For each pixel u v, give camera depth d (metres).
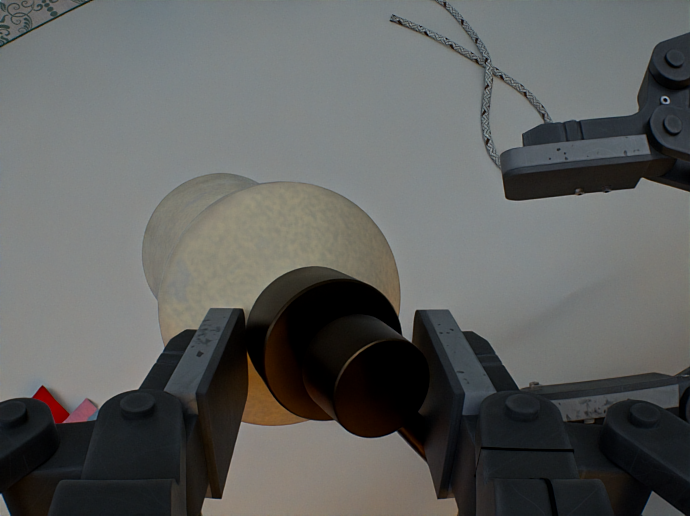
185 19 0.583
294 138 0.540
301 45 0.569
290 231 0.117
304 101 0.551
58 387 0.480
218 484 0.075
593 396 0.093
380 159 0.534
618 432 0.056
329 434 0.471
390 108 0.548
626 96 0.555
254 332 0.101
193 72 0.563
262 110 0.549
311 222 0.120
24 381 0.481
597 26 0.581
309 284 0.097
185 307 0.114
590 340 0.487
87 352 0.489
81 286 0.505
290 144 0.539
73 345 0.491
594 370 0.480
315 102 0.550
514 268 0.506
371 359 0.079
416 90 0.553
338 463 0.464
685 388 0.088
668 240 0.511
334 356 0.081
